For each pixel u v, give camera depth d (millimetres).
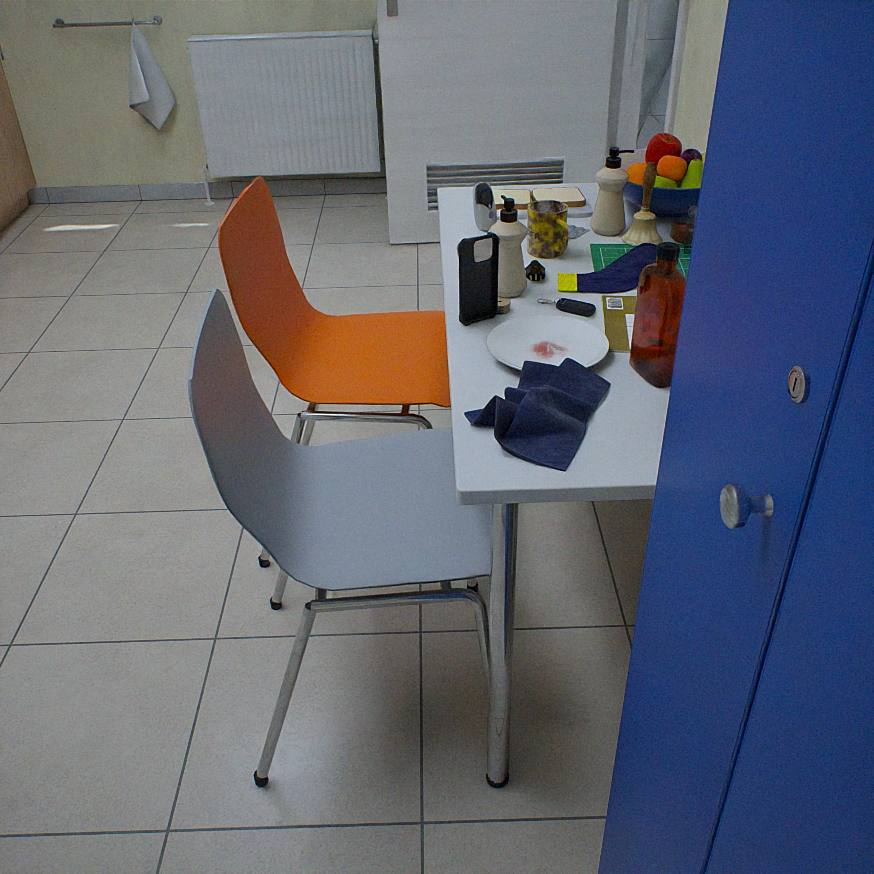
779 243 569
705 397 733
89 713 1759
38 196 4258
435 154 3519
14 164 4000
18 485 2395
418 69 3333
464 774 1623
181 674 1836
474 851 1499
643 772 1005
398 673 1822
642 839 1021
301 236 3843
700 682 773
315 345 2054
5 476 2431
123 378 2861
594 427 1255
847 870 500
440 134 3475
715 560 720
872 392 455
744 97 623
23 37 3863
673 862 884
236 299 1751
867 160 452
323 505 1573
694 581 781
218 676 1829
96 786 1622
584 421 1263
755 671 638
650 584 944
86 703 1780
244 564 2110
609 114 3512
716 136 685
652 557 931
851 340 478
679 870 863
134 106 3936
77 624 1961
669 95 2584
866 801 475
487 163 3552
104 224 4029
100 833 1545
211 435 1278
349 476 1639
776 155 569
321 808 1573
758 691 632
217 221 4022
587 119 3472
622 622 1923
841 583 497
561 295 1614
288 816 1562
